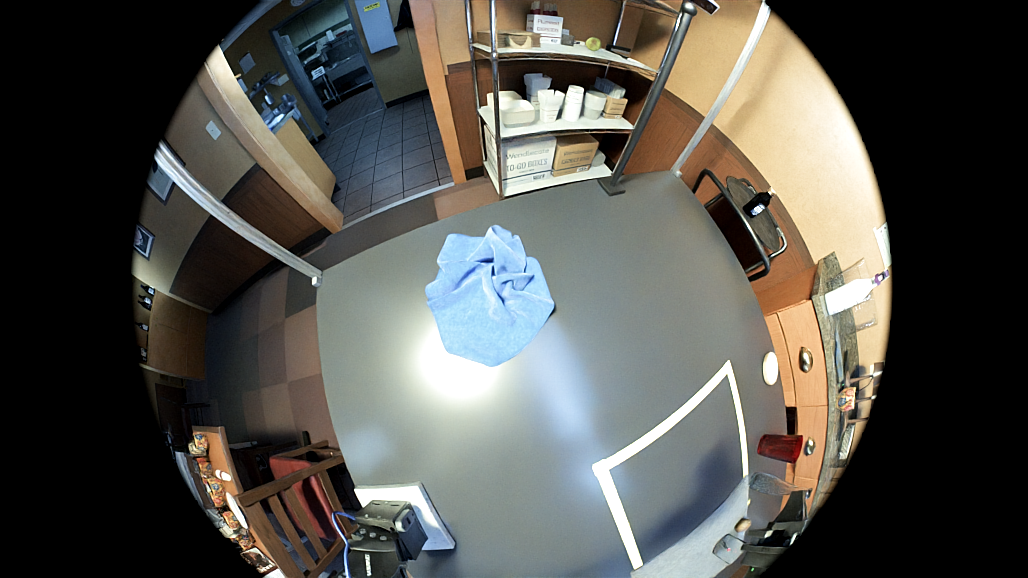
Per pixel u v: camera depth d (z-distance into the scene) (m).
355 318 0.356
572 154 1.096
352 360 0.326
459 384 0.320
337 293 0.374
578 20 0.512
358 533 0.119
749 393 0.281
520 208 0.447
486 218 0.437
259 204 0.706
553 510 0.236
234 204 0.550
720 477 0.213
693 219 0.458
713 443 0.253
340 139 1.908
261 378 0.852
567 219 0.438
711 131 0.588
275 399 0.816
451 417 0.300
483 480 0.260
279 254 0.261
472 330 0.348
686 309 0.365
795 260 0.388
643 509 0.218
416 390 0.314
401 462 0.264
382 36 1.107
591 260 0.402
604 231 0.429
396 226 1.297
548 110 0.783
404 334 0.348
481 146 1.183
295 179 0.785
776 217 0.441
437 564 0.171
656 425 0.285
